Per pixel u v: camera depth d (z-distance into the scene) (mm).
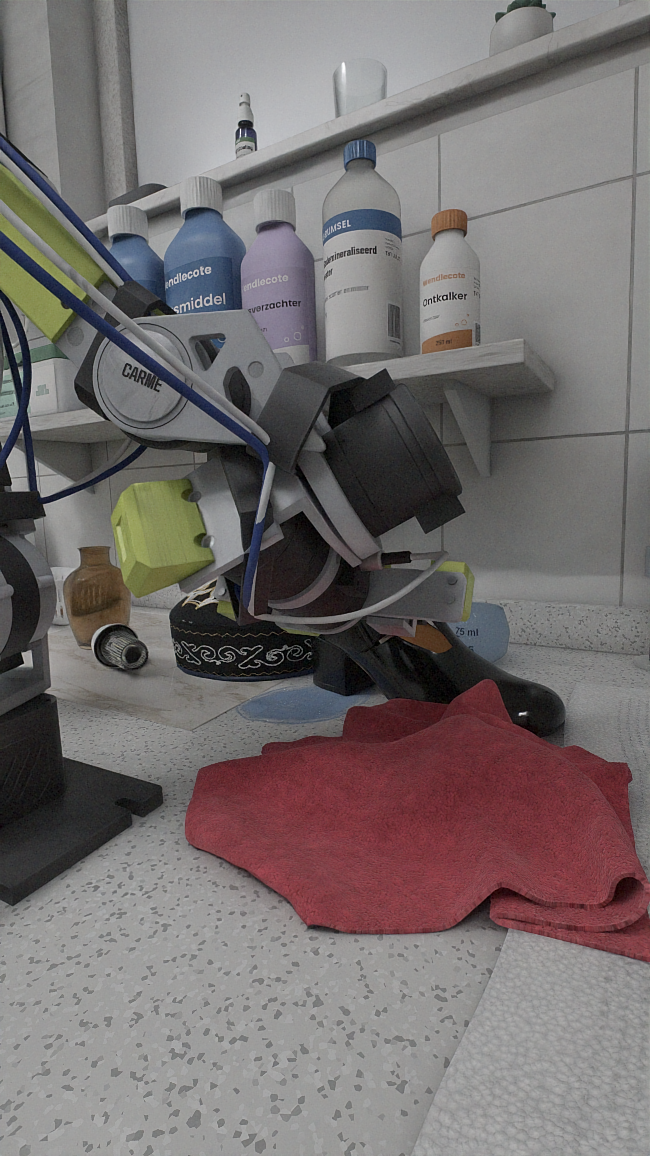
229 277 686
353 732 381
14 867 268
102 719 474
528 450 637
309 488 246
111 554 1011
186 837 294
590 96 561
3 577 290
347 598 312
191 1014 199
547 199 593
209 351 244
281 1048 185
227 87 909
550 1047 177
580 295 590
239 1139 158
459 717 343
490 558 675
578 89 565
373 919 237
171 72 959
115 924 243
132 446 948
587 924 220
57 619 838
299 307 642
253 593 249
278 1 845
